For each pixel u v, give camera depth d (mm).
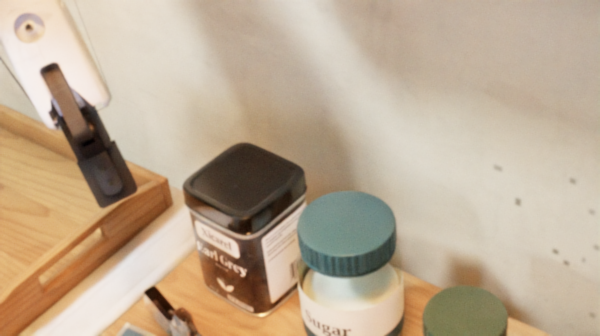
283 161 794
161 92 957
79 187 996
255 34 821
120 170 707
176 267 910
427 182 793
